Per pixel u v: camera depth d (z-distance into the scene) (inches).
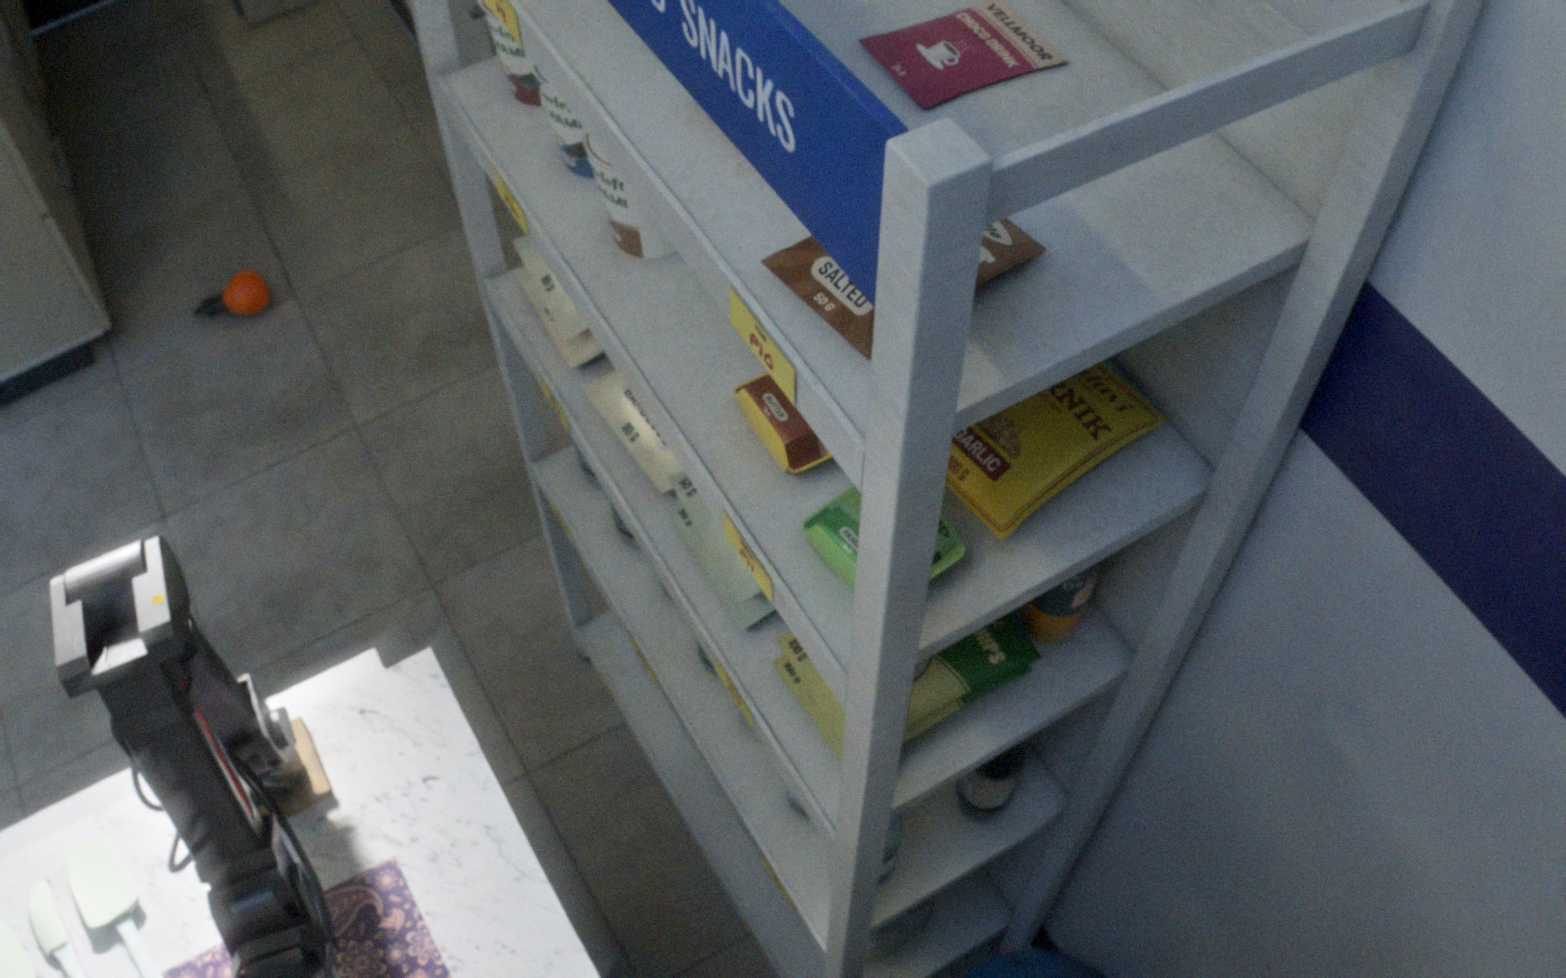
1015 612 47.87
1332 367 32.94
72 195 107.25
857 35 33.49
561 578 77.59
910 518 26.03
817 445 37.09
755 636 47.38
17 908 44.82
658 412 39.05
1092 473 37.74
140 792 39.19
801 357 27.29
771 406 37.16
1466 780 34.53
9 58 84.14
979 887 72.75
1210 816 49.15
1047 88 32.29
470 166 52.33
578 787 81.28
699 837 74.38
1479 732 33.29
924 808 57.71
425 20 46.20
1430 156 26.98
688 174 30.45
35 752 82.00
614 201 40.50
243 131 117.17
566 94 33.37
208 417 97.94
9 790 80.42
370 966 44.06
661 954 75.36
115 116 119.36
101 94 121.51
